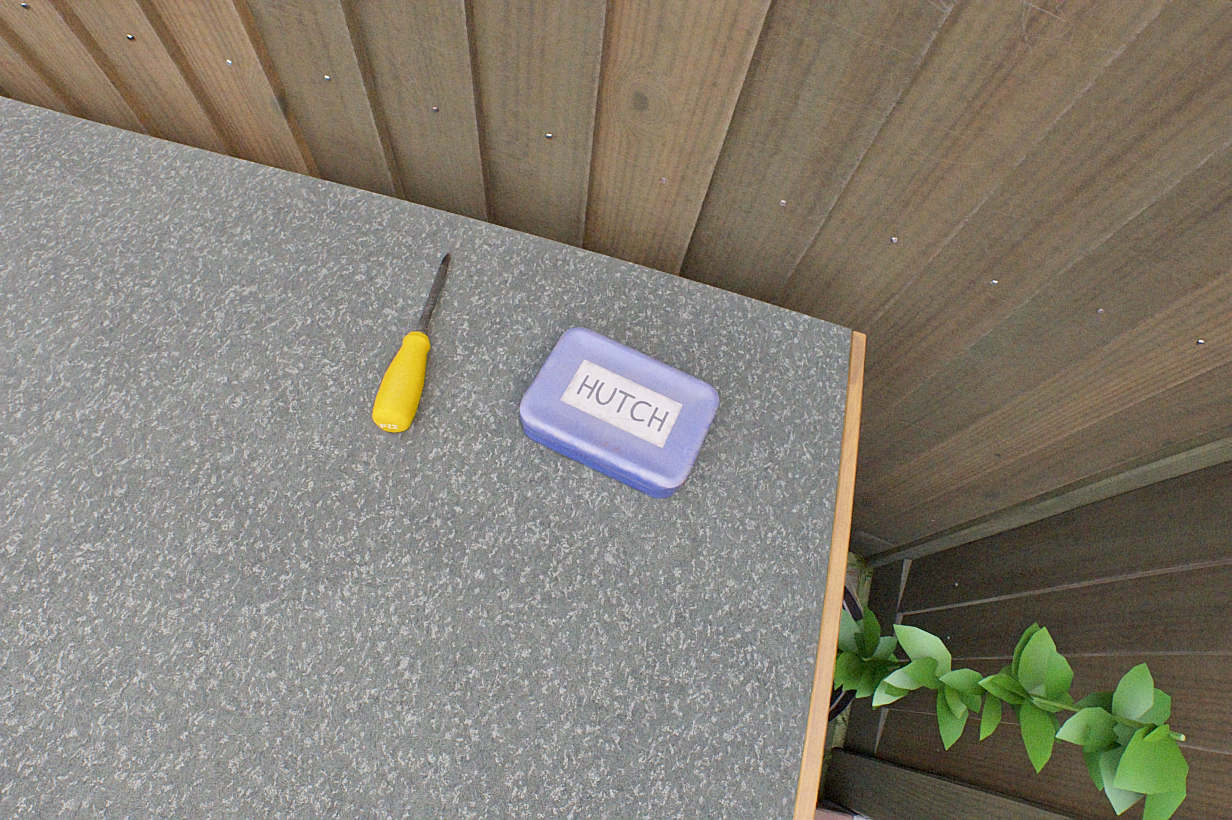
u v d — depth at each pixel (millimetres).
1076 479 821
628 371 433
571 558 398
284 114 582
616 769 345
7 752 306
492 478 415
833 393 481
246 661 343
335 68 516
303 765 323
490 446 425
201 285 452
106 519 366
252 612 356
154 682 330
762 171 513
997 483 917
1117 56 337
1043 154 422
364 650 356
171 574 358
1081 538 820
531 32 445
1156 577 686
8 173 476
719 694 371
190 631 345
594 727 354
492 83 505
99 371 410
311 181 511
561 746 347
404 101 543
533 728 349
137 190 485
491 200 650
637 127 507
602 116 511
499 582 385
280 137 617
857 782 1139
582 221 621
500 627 373
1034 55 357
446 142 572
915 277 562
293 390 424
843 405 477
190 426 401
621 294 497
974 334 611
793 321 508
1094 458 764
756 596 402
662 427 416
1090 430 722
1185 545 651
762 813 343
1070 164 419
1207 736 567
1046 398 687
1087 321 550
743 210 561
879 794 1053
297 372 430
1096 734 452
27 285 432
